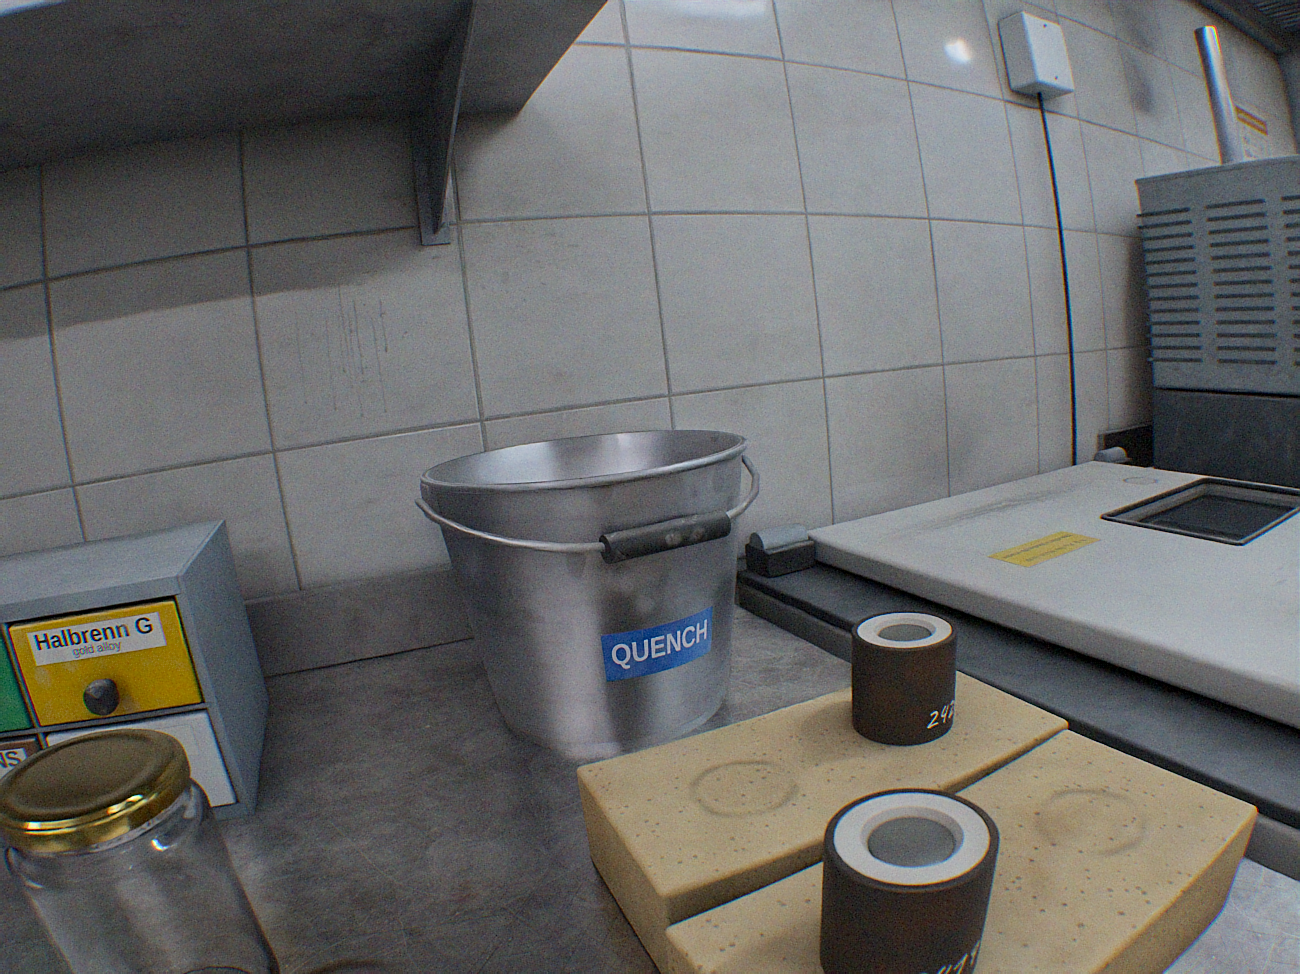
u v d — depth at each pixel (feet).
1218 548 1.825
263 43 1.444
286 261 2.099
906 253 2.912
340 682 2.134
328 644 2.256
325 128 2.076
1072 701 1.394
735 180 2.593
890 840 0.667
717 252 2.603
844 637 2.088
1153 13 3.524
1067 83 2.969
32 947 0.914
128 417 1.984
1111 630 1.480
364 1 1.354
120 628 1.269
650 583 1.516
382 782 1.550
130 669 1.284
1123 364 3.574
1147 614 1.504
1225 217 2.719
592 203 2.418
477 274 2.317
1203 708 1.229
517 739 1.718
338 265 2.158
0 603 1.180
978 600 1.881
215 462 2.101
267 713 1.933
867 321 2.876
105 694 1.201
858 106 2.747
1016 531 2.326
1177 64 3.649
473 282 2.316
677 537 1.455
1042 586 1.804
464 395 2.355
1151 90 3.531
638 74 2.409
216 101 1.711
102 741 0.834
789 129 2.646
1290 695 1.046
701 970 0.716
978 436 3.182
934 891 0.573
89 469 1.955
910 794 0.729
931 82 2.873
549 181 2.356
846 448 2.911
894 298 2.913
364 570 2.309
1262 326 2.675
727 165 2.574
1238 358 2.834
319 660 2.250
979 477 3.216
